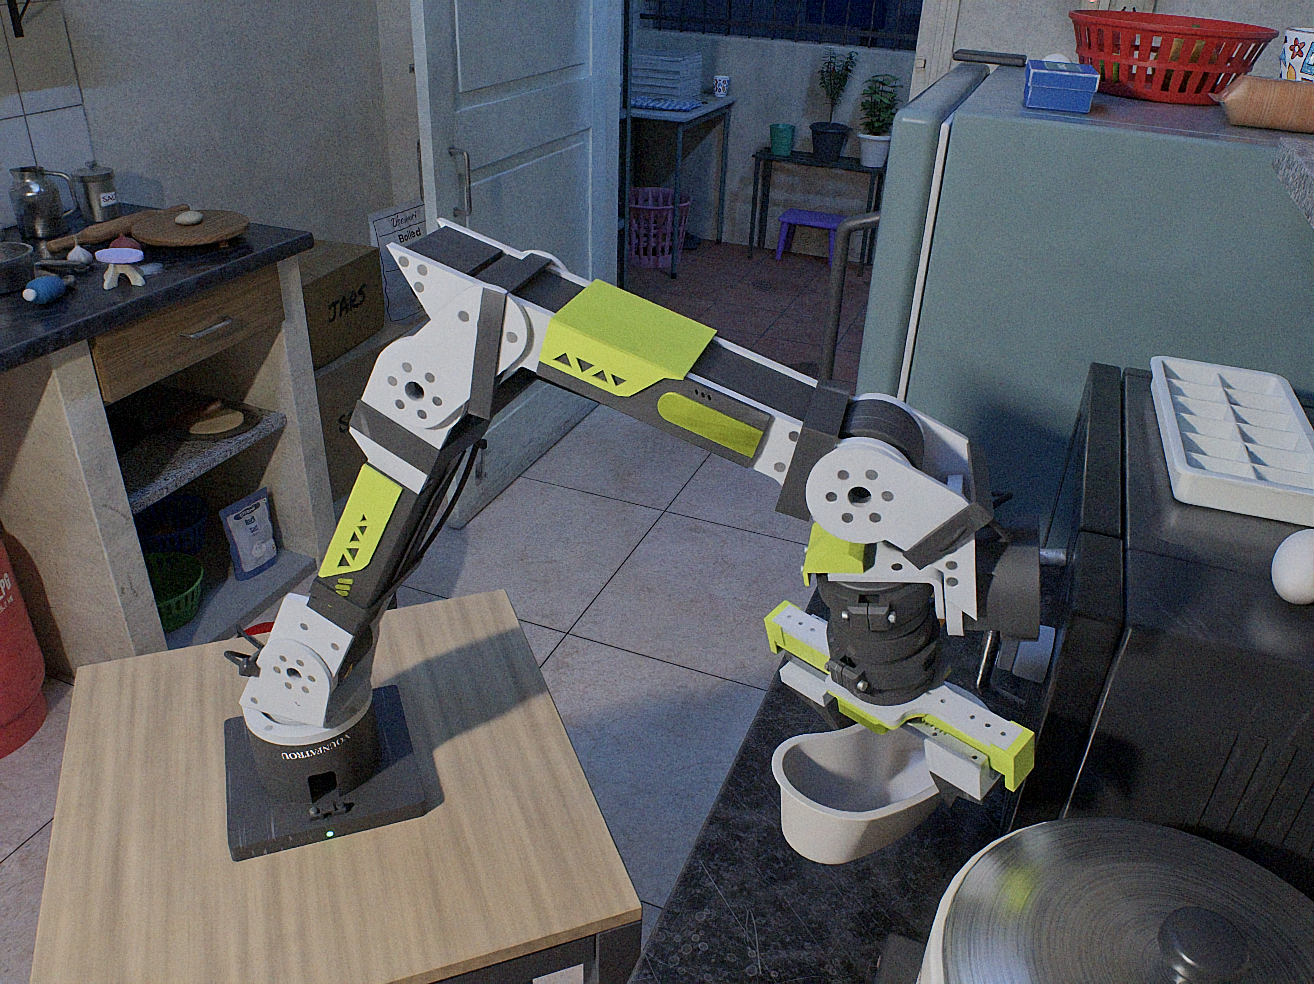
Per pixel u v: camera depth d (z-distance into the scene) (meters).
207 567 2.448
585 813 0.771
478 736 0.838
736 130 4.898
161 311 1.851
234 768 0.775
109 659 2.039
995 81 1.244
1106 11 1.276
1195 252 0.999
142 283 1.823
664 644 2.317
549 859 0.732
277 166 2.853
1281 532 0.705
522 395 2.884
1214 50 1.137
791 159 4.637
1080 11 1.249
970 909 0.524
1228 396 0.868
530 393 2.929
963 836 0.788
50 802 1.833
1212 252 0.994
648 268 4.748
